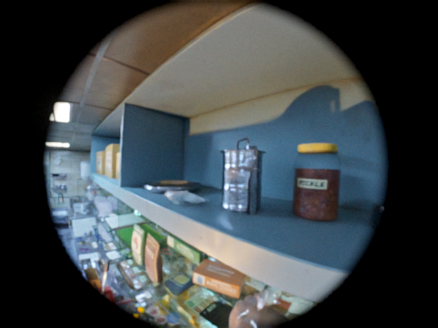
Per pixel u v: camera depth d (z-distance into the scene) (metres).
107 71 0.527
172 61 0.465
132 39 0.377
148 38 0.381
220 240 0.313
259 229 0.328
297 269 0.210
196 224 0.365
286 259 0.223
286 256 0.224
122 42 0.383
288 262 0.220
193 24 0.340
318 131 0.549
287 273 0.220
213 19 0.323
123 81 0.614
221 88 0.646
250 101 0.750
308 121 0.573
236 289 0.562
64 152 4.241
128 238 0.989
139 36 0.369
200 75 0.549
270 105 0.680
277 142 0.658
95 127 1.452
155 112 0.942
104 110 0.973
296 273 0.210
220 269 0.667
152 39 0.387
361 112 0.448
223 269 0.667
